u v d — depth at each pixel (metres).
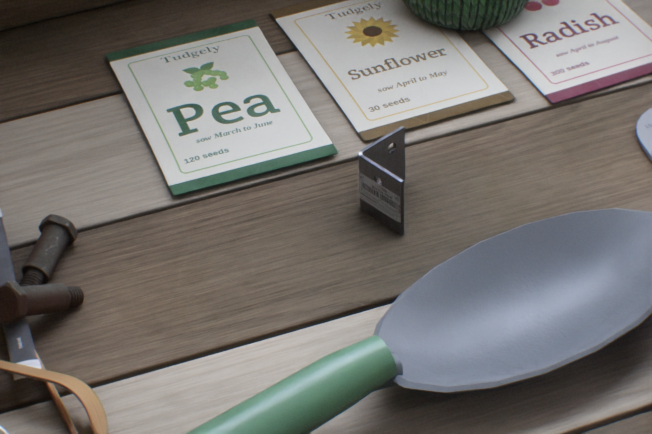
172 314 0.705
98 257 0.736
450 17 0.848
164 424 0.655
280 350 0.685
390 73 0.831
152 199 0.766
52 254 0.723
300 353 0.683
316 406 0.616
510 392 0.661
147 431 0.653
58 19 0.891
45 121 0.818
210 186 0.768
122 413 0.661
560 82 0.823
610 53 0.840
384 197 0.735
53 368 0.682
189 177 0.773
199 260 0.732
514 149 0.784
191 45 0.860
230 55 0.848
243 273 0.724
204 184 0.769
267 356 0.683
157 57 0.852
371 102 0.813
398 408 0.657
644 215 0.707
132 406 0.664
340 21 0.871
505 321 0.687
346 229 0.744
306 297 0.710
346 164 0.781
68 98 0.833
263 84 0.826
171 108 0.813
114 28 0.882
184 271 0.726
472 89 0.820
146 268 0.729
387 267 0.723
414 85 0.823
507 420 0.649
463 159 0.780
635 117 0.800
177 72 0.837
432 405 0.657
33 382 0.676
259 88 0.823
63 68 0.854
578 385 0.662
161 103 0.817
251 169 0.776
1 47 0.872
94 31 0.880
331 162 0.784
